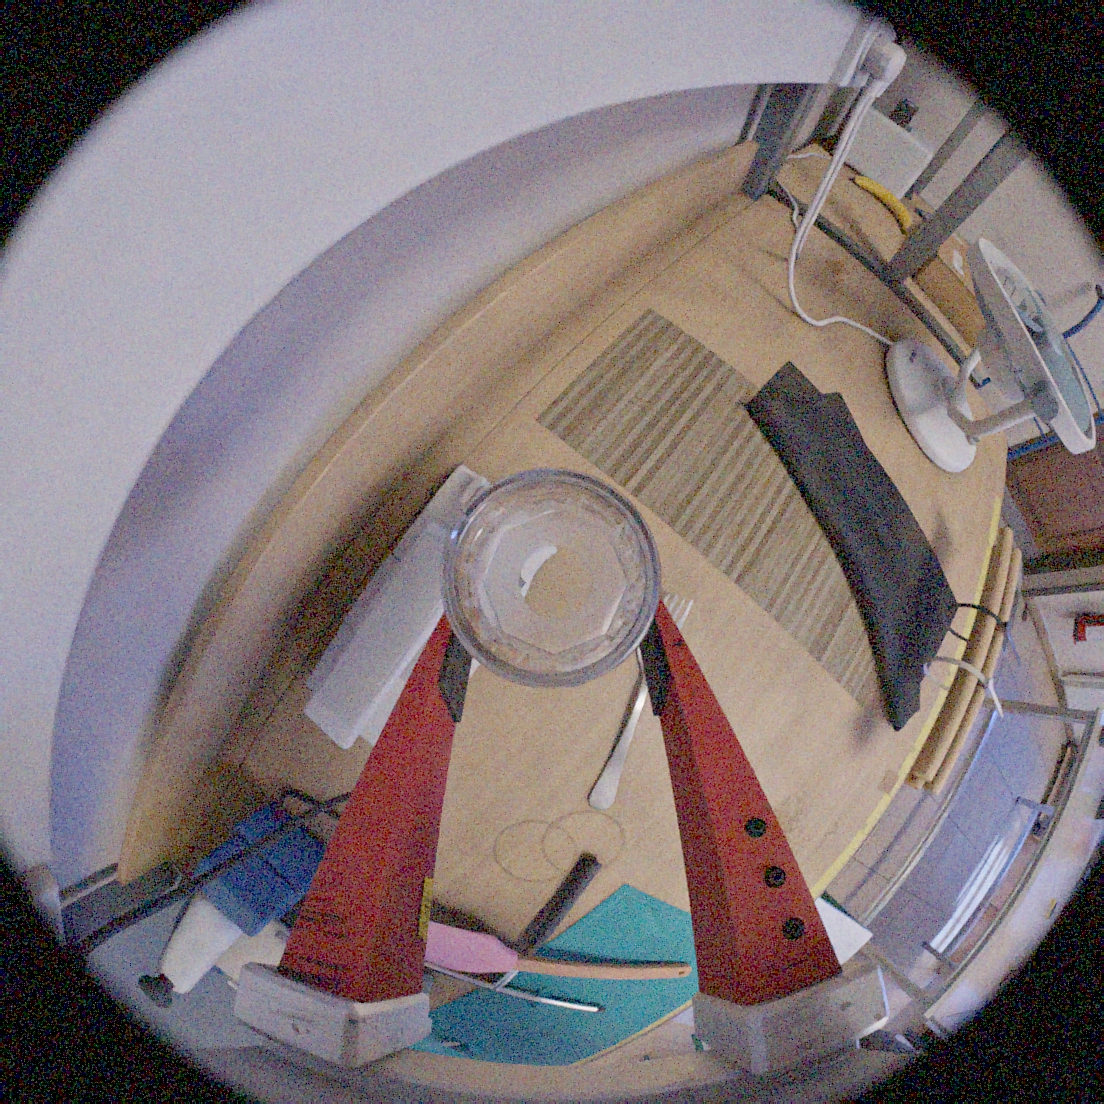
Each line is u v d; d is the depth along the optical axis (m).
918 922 0.895
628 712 0.273
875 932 0.913
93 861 0.122
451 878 0.250
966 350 0.344
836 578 0.288
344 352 0.189
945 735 0.187
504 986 0.224
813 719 0.273
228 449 0.159
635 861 0.255
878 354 0.326
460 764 0.266
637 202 0.237
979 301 0.162
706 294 0.325
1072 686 0.855
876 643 0.272
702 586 0.287
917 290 0.355
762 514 0.294
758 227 0.348
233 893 0.140
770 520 0.294
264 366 0.147
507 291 0.220
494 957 0.211
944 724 0.193
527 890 0.250
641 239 0.296
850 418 0.309
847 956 0.352
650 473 0.297
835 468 0.299
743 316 0.323
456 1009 0.219
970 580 0.292
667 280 0.326
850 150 0.368
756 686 0.277
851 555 0.276
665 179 0.245
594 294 0.321
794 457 0.290
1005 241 0.373
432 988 0.225
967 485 0.308
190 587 0.183
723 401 0.307
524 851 0.256
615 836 0.259
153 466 0.118
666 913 0.246
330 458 0.202
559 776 0.266
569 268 0.252
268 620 0.237
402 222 0.147
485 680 0.275
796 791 0.264
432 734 0.076
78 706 0.110
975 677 0.190
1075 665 0.871
